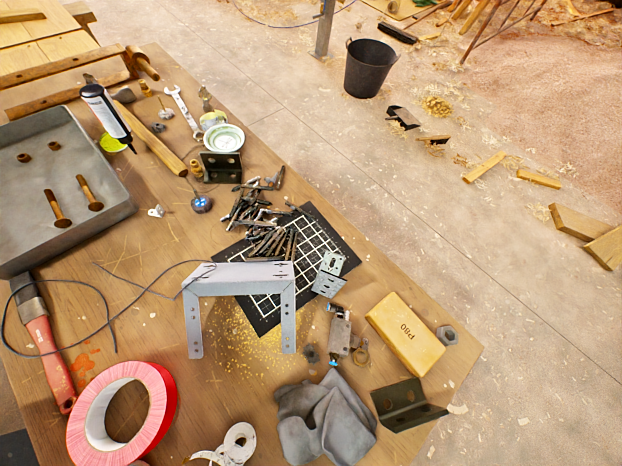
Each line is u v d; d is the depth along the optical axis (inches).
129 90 24.72
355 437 13.23
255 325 16.43
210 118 25.14
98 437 12.63
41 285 16.67
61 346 15.14
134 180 21.17
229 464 12.40
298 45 96.45
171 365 15.13
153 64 28.86
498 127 81.96
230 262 18.31
